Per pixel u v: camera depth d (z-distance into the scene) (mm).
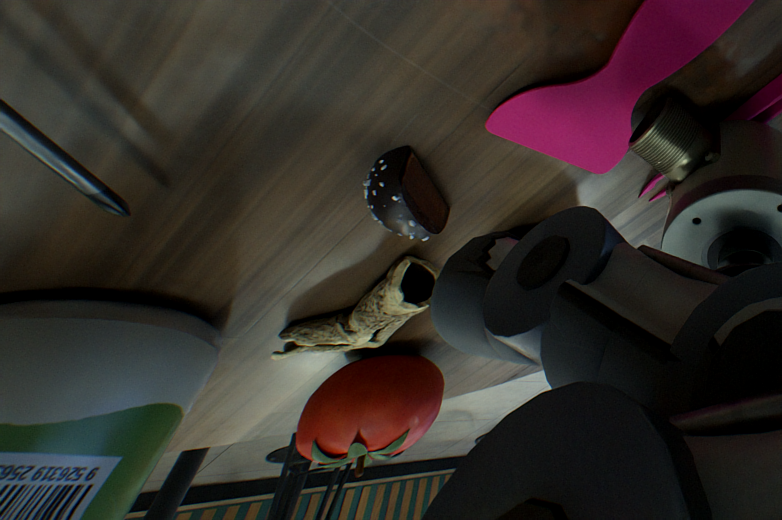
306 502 2088
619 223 180
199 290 135
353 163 118
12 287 114
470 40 103
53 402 105
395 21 95
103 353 115
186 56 87
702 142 125
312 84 99
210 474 1825
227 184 111
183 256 123
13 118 76
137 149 98
